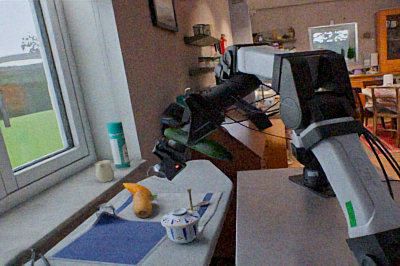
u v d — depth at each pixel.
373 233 0.459
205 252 0.805
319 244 0.729
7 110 1.090
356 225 0.489
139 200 1.051
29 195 1.228
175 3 2.447
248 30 5.371
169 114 0.985
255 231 0.811
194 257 0.788
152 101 1.857
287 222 0.842
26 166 1.269
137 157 1.655
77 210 1.084
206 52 3.367
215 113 0.783
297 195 1.004
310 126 0.533
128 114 1.606
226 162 1.952
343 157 0.504
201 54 3.140
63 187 1.330
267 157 2.454
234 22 5.371
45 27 1.438
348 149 0.509
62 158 1.433
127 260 0.799
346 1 6.692
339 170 0.507
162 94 2.022
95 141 1.667
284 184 1.103
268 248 0.732
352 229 0.495
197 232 0.857
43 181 1.304
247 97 2.656
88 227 0.996
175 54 2.345
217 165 1.965
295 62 0.529
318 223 0.822
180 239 0.837
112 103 1.604
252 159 1.924
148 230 0.940
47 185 1.324
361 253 0.484
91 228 0.984
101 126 1.642
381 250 0.447
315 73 0.577
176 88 2.302
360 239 0.477
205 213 1.019
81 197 1.198
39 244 0.906
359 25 6.766
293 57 0.540
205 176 1.370
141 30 1.788
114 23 1.506
